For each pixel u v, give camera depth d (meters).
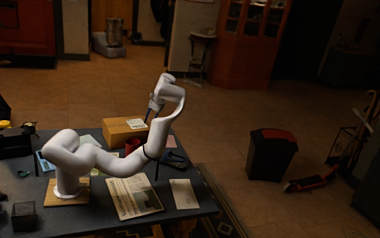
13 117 3.346
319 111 4.966
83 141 1.755
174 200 1.433
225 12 4.806
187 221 1.484
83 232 1.195
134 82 4.866
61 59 5.290
